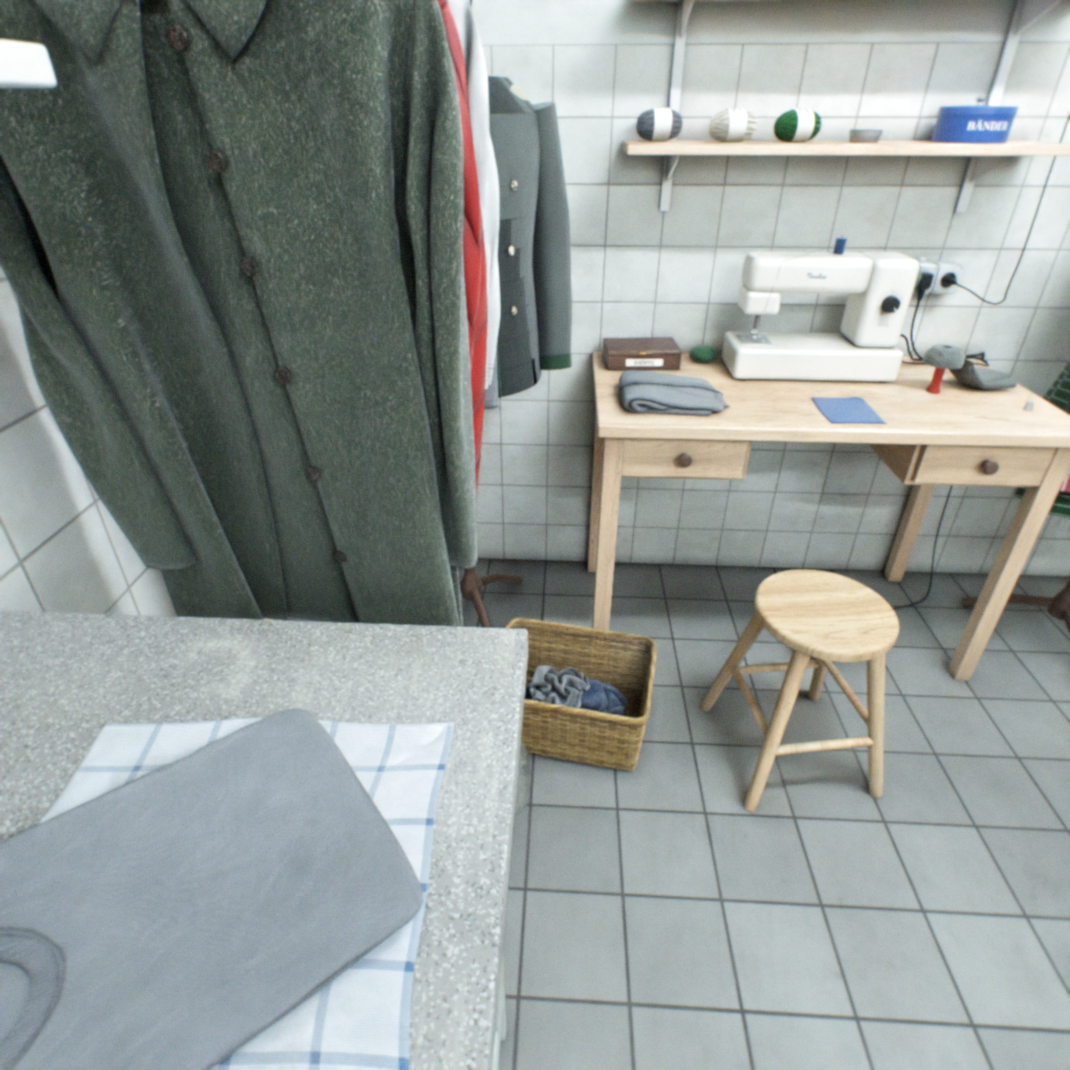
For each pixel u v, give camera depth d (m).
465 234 0.771
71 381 0.747
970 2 1.534
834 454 2.134
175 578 0.888
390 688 0.626
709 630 2.084
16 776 0.544
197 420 0.822
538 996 1.224
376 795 0.528
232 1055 0.383
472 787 0.535
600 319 1.953
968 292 1.859
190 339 0.765
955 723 1.767
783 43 1.592
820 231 1.799
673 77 1.626
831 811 1.546
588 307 1.937
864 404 1.627
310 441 0.774
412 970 0.420
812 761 1.665
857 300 1.721
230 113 0.598
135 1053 0.368
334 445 0.779
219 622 0.707
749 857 1.451
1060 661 1.966
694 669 1.939
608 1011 1.204
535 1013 1.201
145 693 0.621
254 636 0.688
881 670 1.433
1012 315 1.884
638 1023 1.188
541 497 2.275
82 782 0.538
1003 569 1.701
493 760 0.557
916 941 1.304
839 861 1.443
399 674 0.642
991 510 2.207
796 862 1.441
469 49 0.880
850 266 1.641
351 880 0.446
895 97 1.635
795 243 1.818
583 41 1.612
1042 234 1.774
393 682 0.633
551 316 1.664
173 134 0.638
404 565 0.829
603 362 1.907
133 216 0.695
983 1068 1.131
